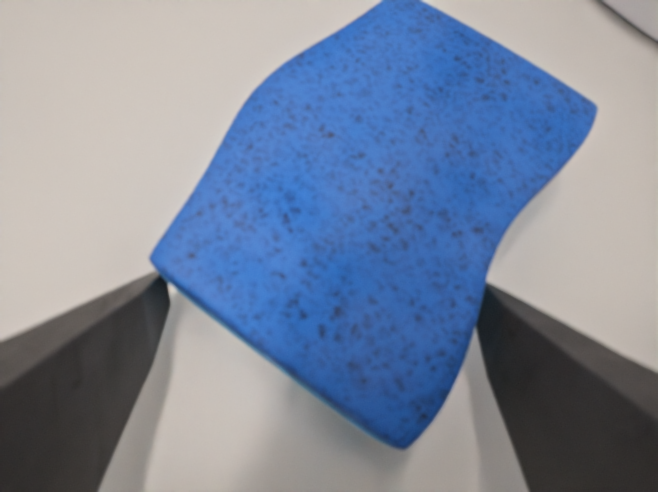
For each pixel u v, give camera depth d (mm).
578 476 63
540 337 75
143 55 139
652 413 50
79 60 138
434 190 95
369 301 86
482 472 101
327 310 85
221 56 139
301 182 94
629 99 141
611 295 117
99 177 123
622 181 130
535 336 76
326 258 89
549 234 122
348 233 91
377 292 87
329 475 100
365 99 102
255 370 107
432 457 102
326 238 90
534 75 108
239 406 104
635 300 117
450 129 101
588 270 119
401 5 114
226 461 100
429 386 81
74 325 70
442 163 97
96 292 112
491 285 97
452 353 84
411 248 90
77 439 68
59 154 125
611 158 132
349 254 89
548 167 99
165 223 119
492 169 97
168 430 102
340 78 104
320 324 84
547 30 150
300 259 89
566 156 100
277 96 102
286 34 143
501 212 94
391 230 91
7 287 111
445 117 102
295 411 104
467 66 107
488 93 105
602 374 60
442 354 83
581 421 63
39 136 127
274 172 95
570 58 146
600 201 127
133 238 117
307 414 104
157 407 103
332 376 81
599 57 147
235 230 90
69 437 66
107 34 142
